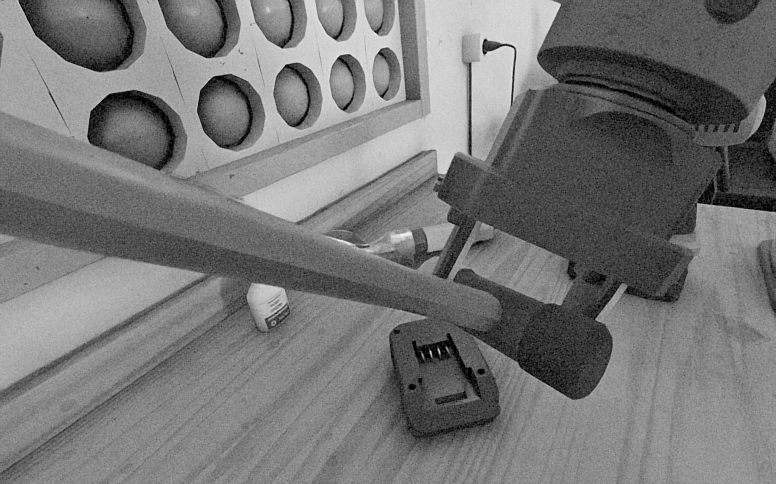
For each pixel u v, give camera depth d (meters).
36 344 0.365
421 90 0.813
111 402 0.394
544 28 1.465
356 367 0.397
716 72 0.123
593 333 0.158
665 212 0.153
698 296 0.431
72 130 0.378
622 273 0.160
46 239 0.076
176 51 0.441
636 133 0.146
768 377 0.331
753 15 0.117
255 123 0.568
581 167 0.155
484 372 0.327
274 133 0.575
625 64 0.140
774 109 0.972
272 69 0.550
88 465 0.333
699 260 0.489
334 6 0.630
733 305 0.412
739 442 0.287
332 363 0.406
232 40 0.507
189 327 0.457
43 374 0.359
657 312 0.416
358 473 0.300
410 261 0.555
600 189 0.156
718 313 0.404
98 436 0.359
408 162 0.814
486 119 1.172
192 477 0.313
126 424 0.367
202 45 0.481
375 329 0.445
